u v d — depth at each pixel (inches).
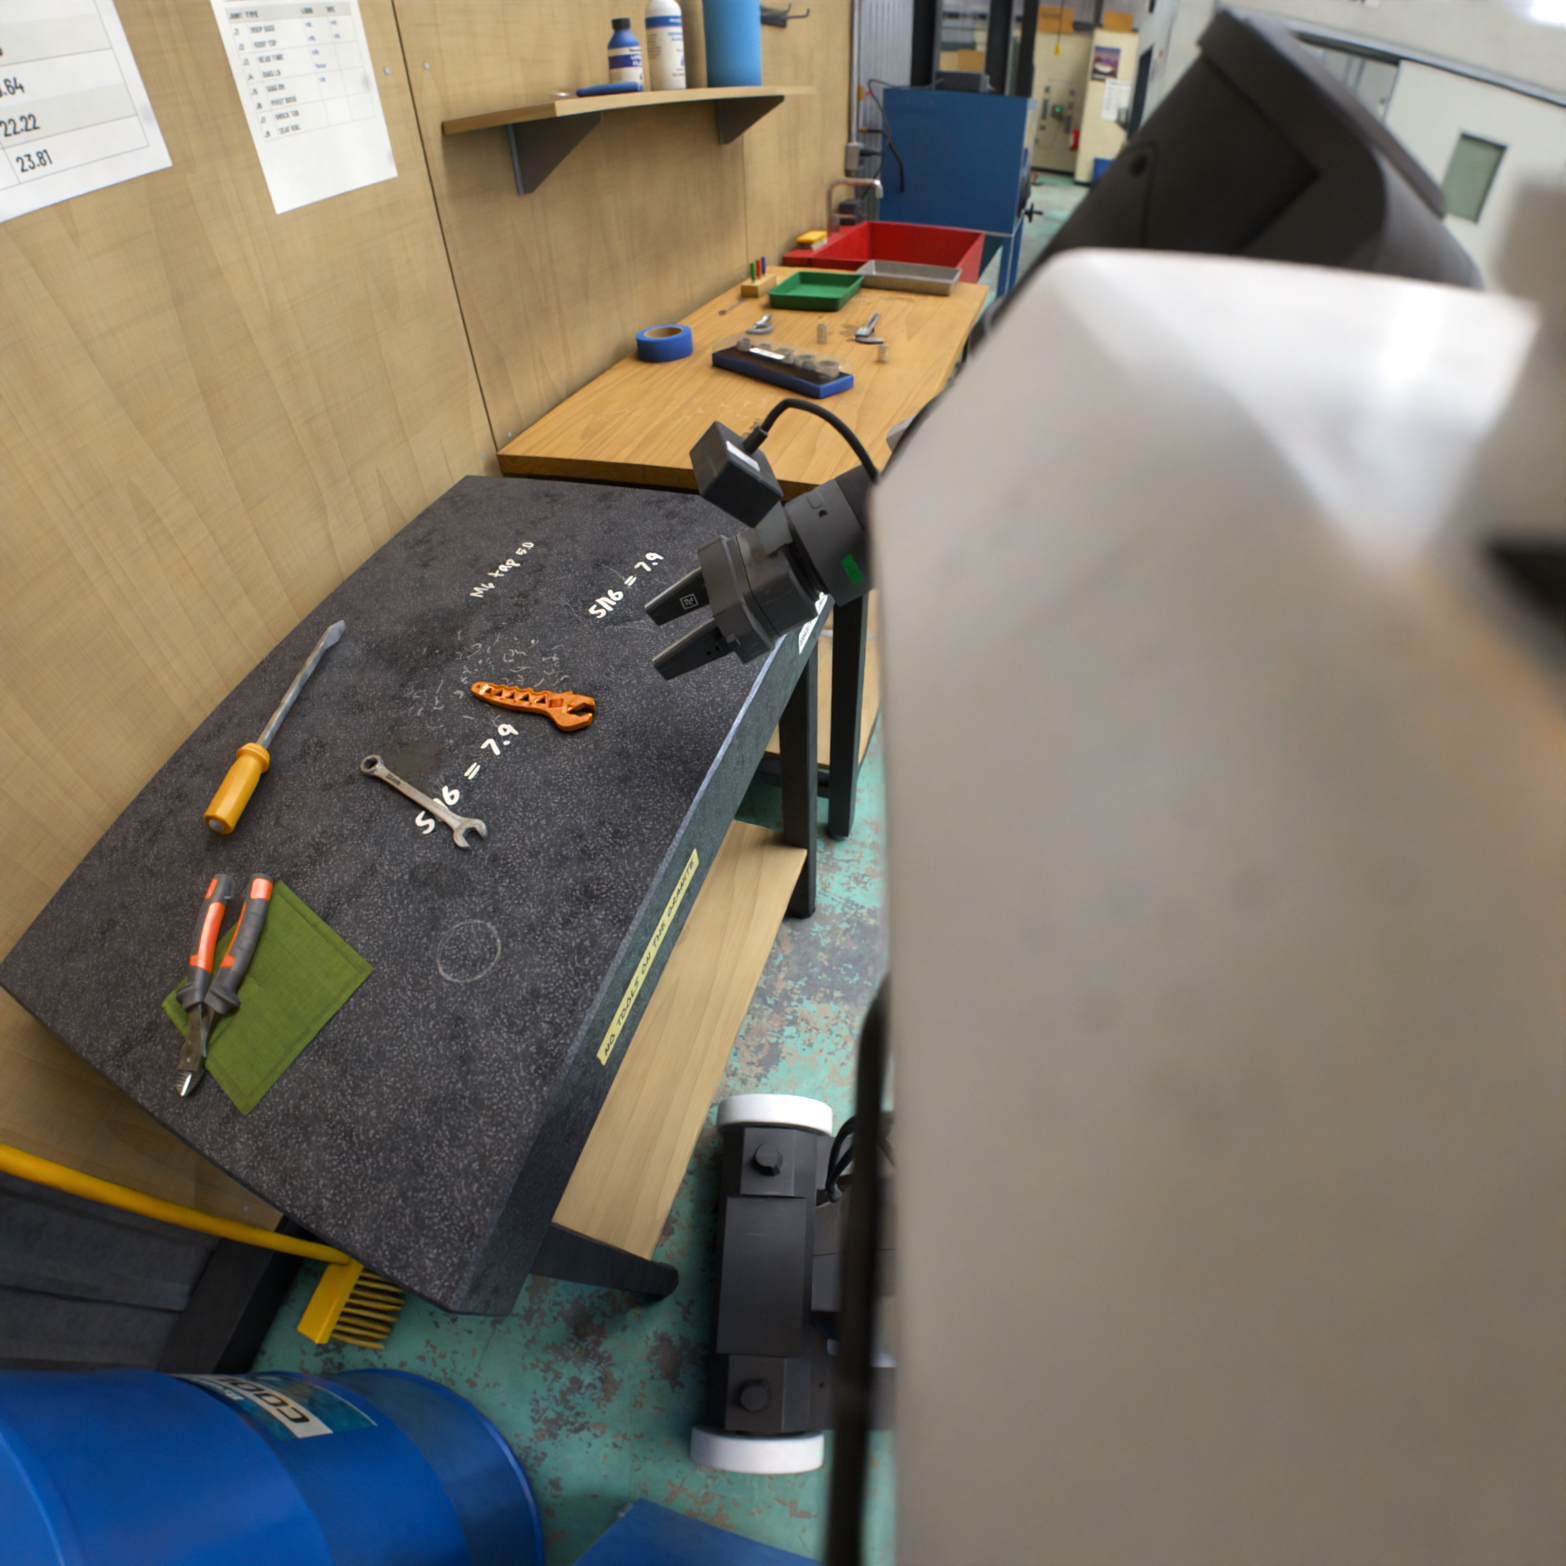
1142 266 4.40
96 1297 29.12
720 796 26.82
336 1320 34.50
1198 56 5.76
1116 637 2.75
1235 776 2.08
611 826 23.93
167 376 22.90
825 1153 43.83
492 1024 19.48
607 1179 39.26
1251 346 3.25
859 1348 3.98
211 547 27.65
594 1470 35.69
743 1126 45.34
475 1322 41.38
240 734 27.06
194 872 22.56
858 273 68.07
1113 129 387.62
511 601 32.04
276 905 21.75
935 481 4.63
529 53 33.93
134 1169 27.62
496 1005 19.85
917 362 53.37
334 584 35.64
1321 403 2.75
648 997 23.99
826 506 19.69
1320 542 2.15
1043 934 2.45
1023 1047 2.30
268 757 25.32
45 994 19.03
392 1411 30.44
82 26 14.14
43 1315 26.34
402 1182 16.48
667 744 26.21
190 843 23.39
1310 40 128.79
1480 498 2.19
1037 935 2.47
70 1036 18.16
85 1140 24.92
